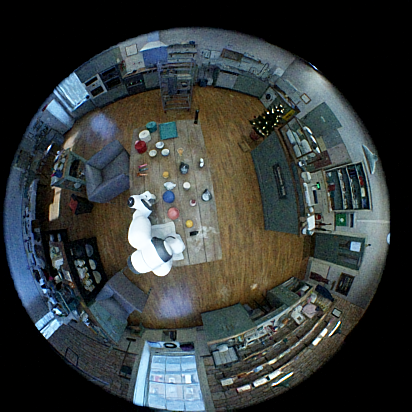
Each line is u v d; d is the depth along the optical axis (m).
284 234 2.178
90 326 0.763
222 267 2.014
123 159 1.325
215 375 0.571
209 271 1.988
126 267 1.752
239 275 2.063
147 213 0.705
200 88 1.849
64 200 1.534
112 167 1.275
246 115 2.019
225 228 1.998
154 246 0.416
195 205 1.128
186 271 1.940
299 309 1.210
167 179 1.090
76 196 1.259
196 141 1.111
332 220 1.492
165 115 1.798
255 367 0.482
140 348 1.141
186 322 1.971
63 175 0.794
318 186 0.879
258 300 2.166
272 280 2.187
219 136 1.949
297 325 1.039
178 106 1.818
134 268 0.396
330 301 0.897
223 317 1.695
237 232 2.028
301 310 1.272
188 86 1.171
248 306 1.999
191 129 1.099
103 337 0.829
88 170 1.036
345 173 0.778
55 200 1.453
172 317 1.931
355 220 0.683
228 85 1.708
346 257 1.470
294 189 1.187
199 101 1.868
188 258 1.134
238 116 1.992
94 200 1.151
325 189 1.399
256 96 1.997
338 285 0.929
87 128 1.493
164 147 1.073
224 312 1.836
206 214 1.143
